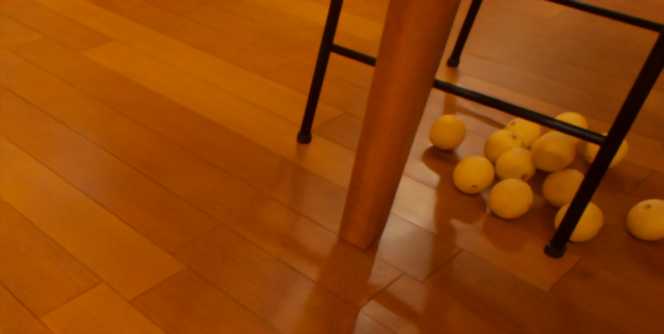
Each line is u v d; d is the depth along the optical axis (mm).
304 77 1105
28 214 819
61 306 695
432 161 904
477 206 825
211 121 994
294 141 948
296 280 723
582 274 727
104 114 1013
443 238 777
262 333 664
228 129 976
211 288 715
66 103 1041
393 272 732
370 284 717
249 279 725
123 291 712
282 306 693
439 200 835
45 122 996
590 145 871
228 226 798
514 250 759
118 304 697
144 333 665
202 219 809
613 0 1368
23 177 882
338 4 792
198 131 972
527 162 822
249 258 752
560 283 716
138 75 1116
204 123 990
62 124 991
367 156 685
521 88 1068
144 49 1198
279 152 925
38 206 832
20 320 680
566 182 787
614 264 739
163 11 1340
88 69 1135
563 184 789
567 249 760
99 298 704
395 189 721
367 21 1291
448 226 794
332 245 769
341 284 718
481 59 1154
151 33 1254
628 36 1225
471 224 797
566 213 715
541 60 1149
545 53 1171
